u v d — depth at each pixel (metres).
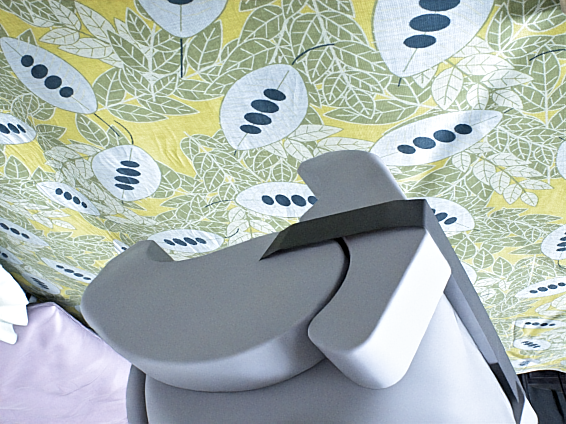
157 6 0.235
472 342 0.090
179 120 0.309
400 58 0.240
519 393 0.105
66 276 0.570
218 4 0.231
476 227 0.382
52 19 0.251
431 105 0.269
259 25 0.239
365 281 0.071
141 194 0.384
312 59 0.250
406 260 0.071
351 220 0.089
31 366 0.656
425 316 0.071
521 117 0.275
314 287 0.076
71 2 0.239
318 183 0.138
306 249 0.089
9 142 0.357
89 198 0.416
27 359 0.648
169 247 0.455
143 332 0.087
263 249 0.097
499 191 0.340
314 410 0.065
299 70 0.259
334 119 0.287
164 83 0.282
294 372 0.072
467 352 0.077
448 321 0.076
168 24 0.245
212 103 0.292
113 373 0.749
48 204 0.424
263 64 0.260
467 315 0.106
